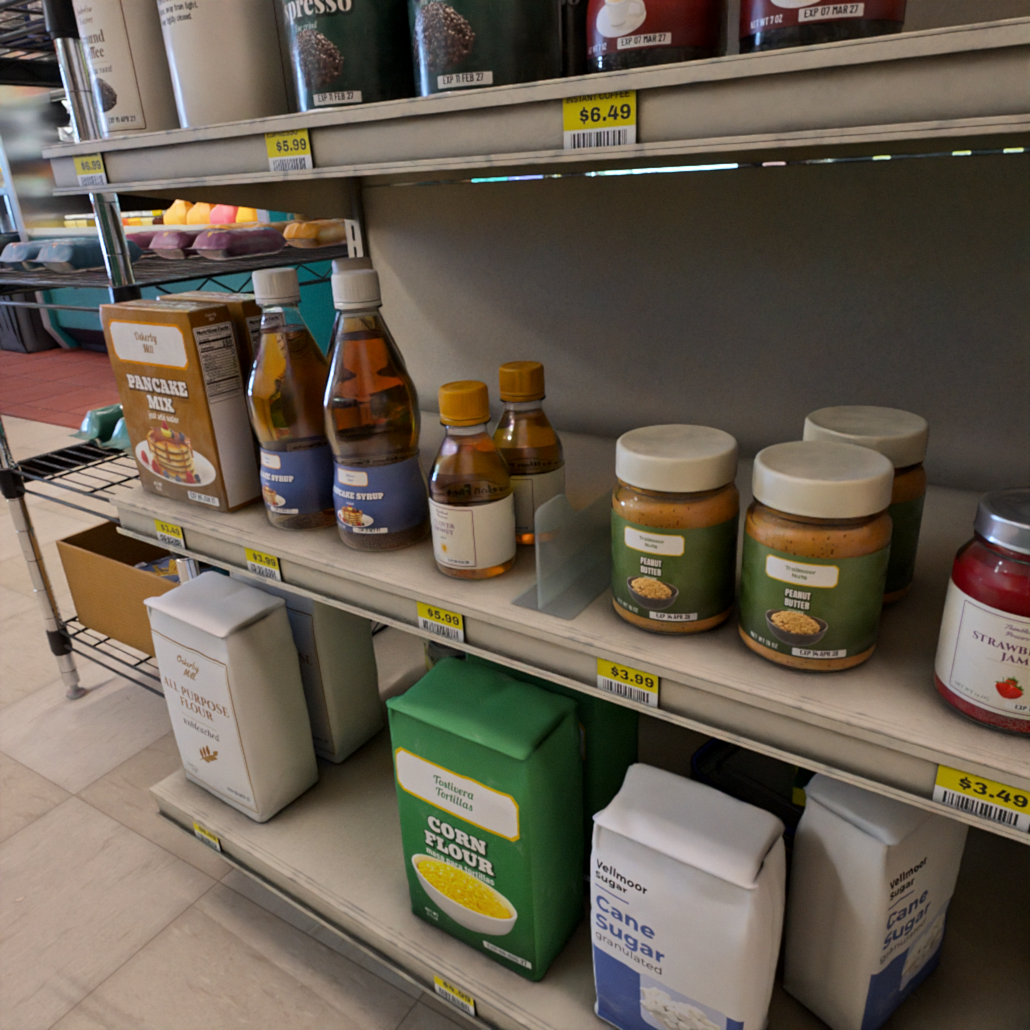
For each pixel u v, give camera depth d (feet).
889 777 1.409
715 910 1.708
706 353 2.666
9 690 4.519
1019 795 1.282
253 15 1.971
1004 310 2.152
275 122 1.761
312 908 2.585
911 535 1.688
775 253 2.434
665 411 2.825
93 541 4.271
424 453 2.897
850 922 1.842
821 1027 2.029
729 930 1.701
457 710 2.066
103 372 12.557
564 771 2.049
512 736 1.967
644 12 1.345
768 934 1.746
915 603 1.750
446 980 2.223
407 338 3.391
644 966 1.878
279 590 2.869
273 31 2.020
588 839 2.349
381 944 2.404
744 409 2.658
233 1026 2.629
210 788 2.904
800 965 2.028
